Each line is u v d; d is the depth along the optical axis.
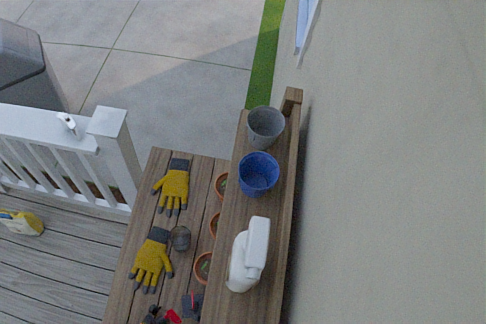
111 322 0.975
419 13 0.323
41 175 1.676
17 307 1.655
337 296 0.431
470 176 0.215
